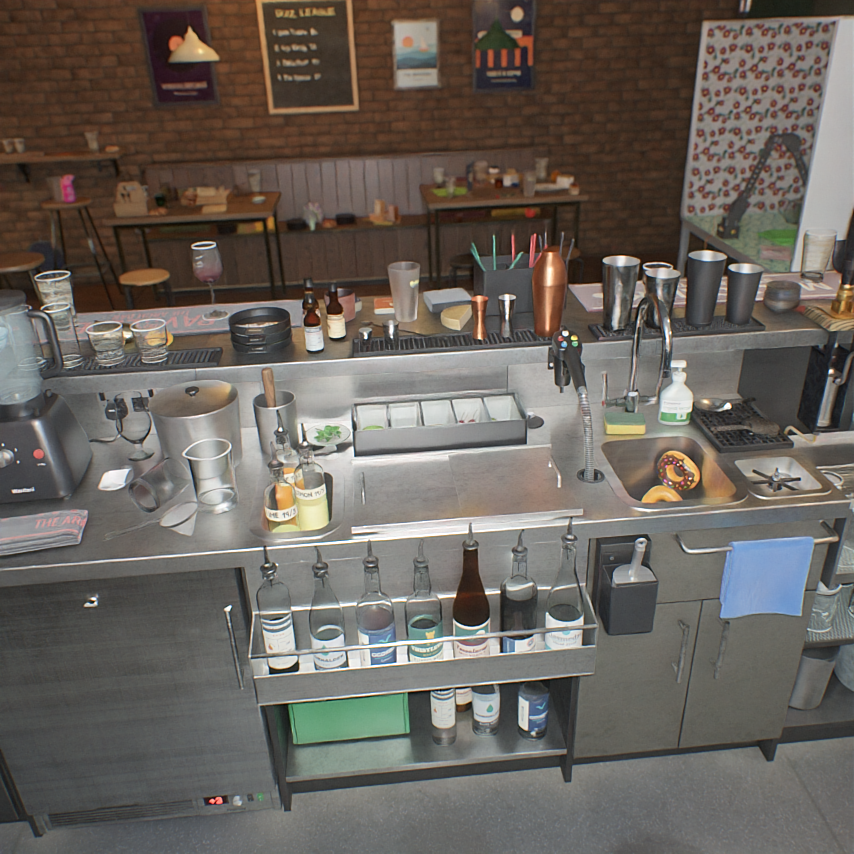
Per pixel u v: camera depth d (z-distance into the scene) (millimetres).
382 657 1588
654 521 1610
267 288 5940
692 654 1837
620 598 1593
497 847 1882
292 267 5854
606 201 6323
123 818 1934
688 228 4525
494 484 1706
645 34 5778
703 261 1905
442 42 5679
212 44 5543
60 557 1543
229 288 5912
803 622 1822
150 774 1838
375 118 5868
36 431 1671
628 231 6449
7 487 1692
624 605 1602
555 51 5772
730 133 4405
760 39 4191
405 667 1583
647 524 1611
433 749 1987
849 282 1954
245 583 1646
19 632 1614
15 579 1529
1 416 1683
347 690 1597
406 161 5981
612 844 1879
